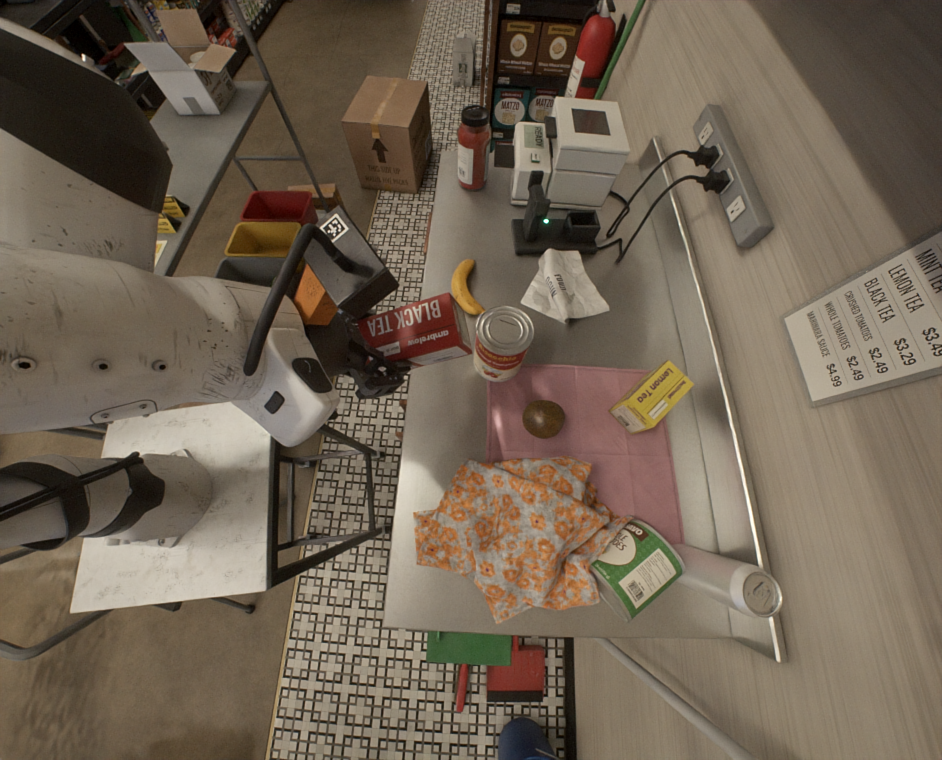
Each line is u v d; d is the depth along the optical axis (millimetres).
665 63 738
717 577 381
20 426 111
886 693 289
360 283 200
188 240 827
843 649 330
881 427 315
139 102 1826
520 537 430
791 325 418
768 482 444
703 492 537
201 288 166
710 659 516
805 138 404
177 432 566
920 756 259
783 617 402
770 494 439
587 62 1042
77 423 128
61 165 126
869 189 332
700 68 614
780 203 442
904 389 298
